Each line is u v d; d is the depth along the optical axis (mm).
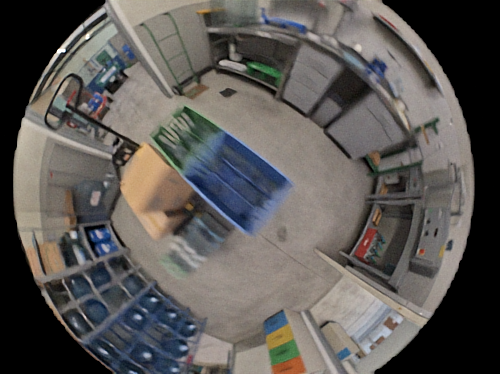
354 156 911
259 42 760
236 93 1174
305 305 811
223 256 932
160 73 757
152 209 493
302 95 847
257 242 951
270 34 392
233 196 628
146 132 1120
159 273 883
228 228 845
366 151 728
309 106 905
